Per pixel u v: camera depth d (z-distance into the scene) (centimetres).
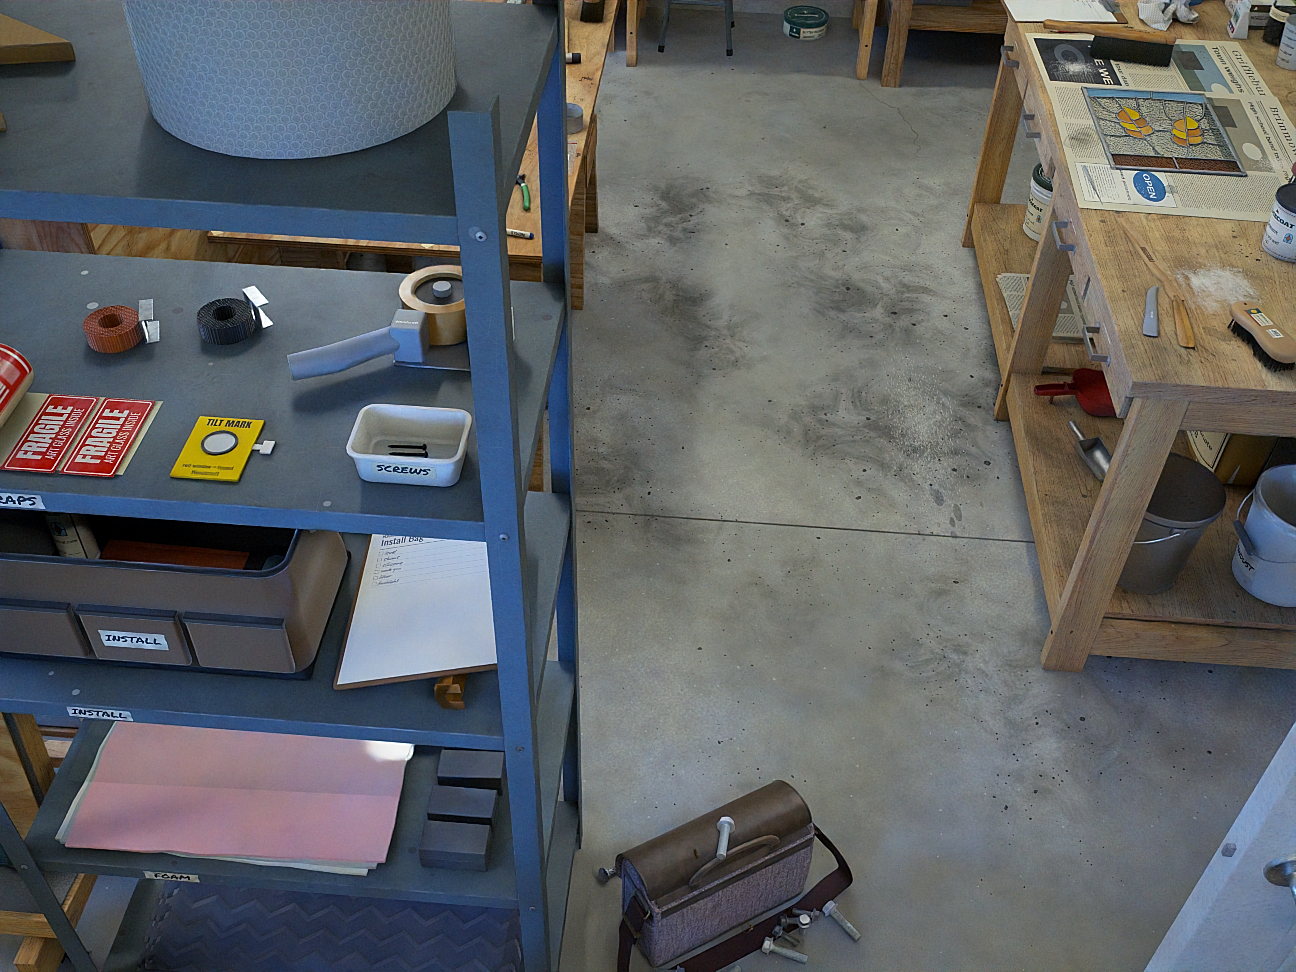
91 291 164.6
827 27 546.1
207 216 112.0
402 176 114.9
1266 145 297.7
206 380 151.8
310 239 267.7
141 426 145.1
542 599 178.4
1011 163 463.7
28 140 118.2
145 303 157.1
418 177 114.8
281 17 108.0
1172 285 254.3
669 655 293.5
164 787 199.3
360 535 186.7
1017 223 401.5
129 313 157.1
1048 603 295.3
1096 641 284.8
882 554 318.5
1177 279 256.4
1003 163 400.4
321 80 112.5
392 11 112.7
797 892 247.9
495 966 222.2
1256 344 238.6
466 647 164.1
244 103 112.8
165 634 160.4
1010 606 306.7
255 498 137.3
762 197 442.6
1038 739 278.6
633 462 341.4
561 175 157.6
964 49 533.1
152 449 142.7
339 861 191.2
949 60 525.1
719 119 483.5
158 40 112.4
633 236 422.7
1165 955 170.2
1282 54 326.9
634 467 340.0
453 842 189.7
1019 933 245.5
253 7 107.2
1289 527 270.0
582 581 309.7
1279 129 303.7
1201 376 233.4
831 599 307.2
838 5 550.8
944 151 469.2
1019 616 304.5
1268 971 168.7
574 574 202.4
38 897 198.7
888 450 347.2
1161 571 281.5
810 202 440.9
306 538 161.7
